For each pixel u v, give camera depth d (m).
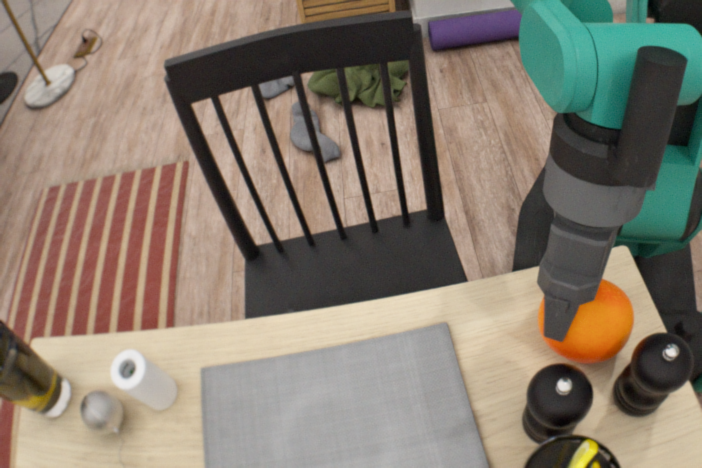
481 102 1.903
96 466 0.386
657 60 0.331
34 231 1.347
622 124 0.367
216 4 2.334
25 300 1.168
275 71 0.739
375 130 1.783
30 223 1.372
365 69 1.908
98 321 1.176
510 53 2.113
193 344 0.511
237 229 0.853
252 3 2.338
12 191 1.454
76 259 1.303
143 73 1.956
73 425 0.411
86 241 1.355
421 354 0.528
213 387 0.474
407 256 0.938
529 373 0.524
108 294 1.241
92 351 0.480
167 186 1.545
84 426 0.414
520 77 2.010
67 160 1.587
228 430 0.443
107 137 1.685
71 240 1.348
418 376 0.510
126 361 0.420
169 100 1.844
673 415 0.489
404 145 1.740
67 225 1.386
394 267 0.920
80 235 1.367
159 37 2.139
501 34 2.108
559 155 0.411
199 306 1.267
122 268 1.309
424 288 0.893
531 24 0.413
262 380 0.488
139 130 1.721
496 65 2.056
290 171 1.635
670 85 0.332
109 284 1.264
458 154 1.723
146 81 1.919
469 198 1.598
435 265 0.928
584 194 0.405
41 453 0.376
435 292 0.589
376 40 0.753
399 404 0.486
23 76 1.908
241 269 1.366
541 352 0.542
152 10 2.302
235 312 1.270
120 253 1.344
